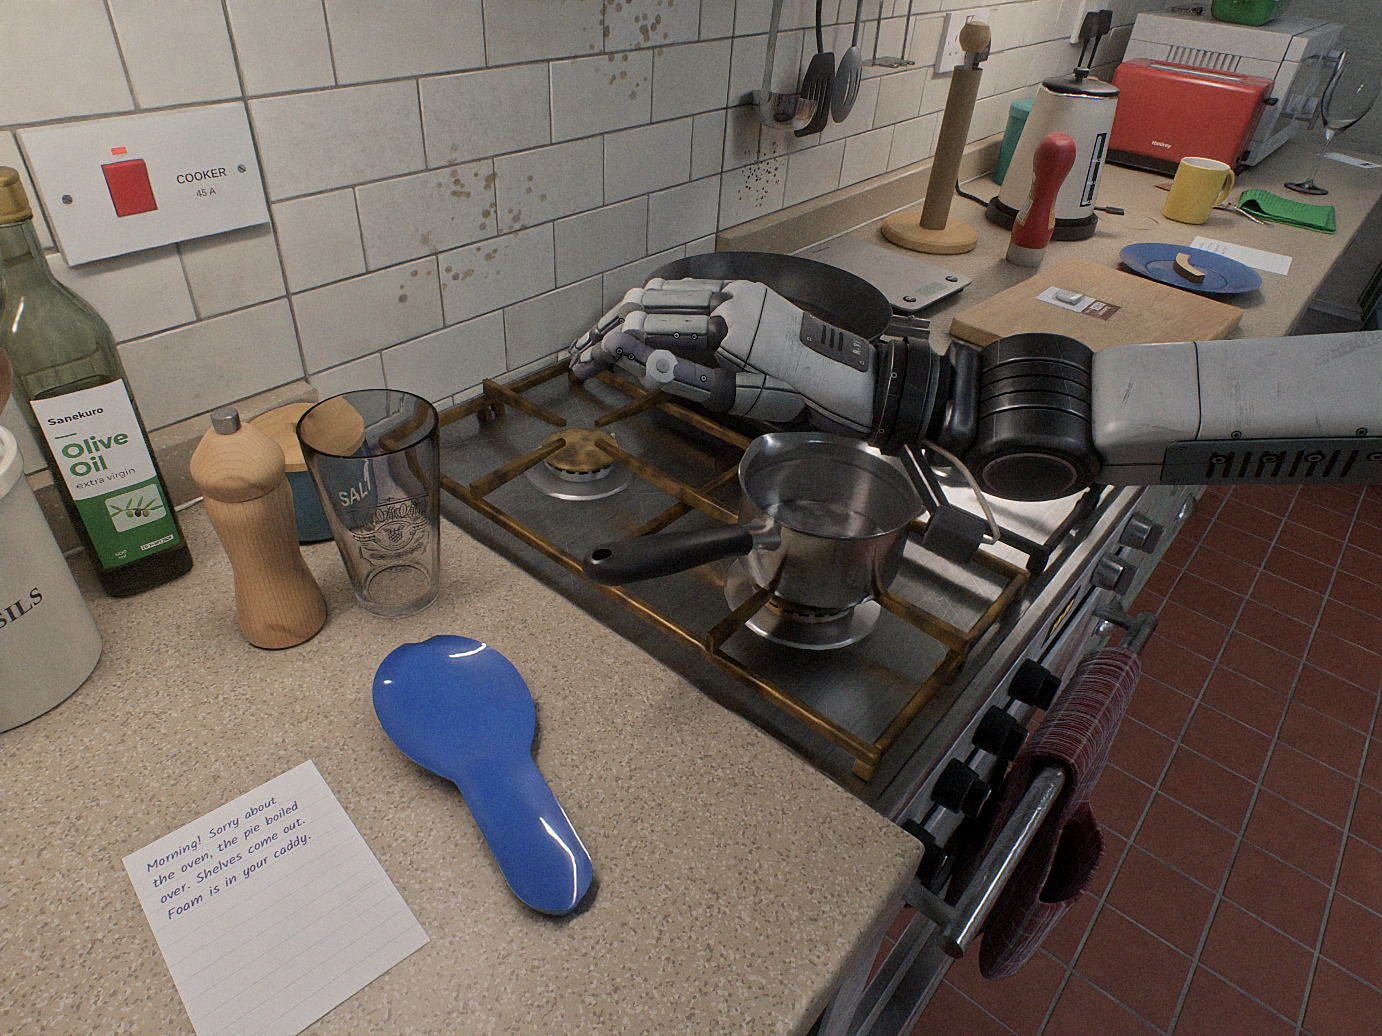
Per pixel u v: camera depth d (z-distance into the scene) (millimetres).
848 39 1217
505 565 696
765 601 654
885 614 704
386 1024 421
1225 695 1893
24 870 470
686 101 1019
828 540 603
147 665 590
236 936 449
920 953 1155
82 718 552
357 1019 422
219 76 632
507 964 447
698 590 712
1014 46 1641
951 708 619
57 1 544
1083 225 1448
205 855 483
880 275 1197
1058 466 447
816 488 732
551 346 1019
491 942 455
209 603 640
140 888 466
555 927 464
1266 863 1566
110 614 625
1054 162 1217
